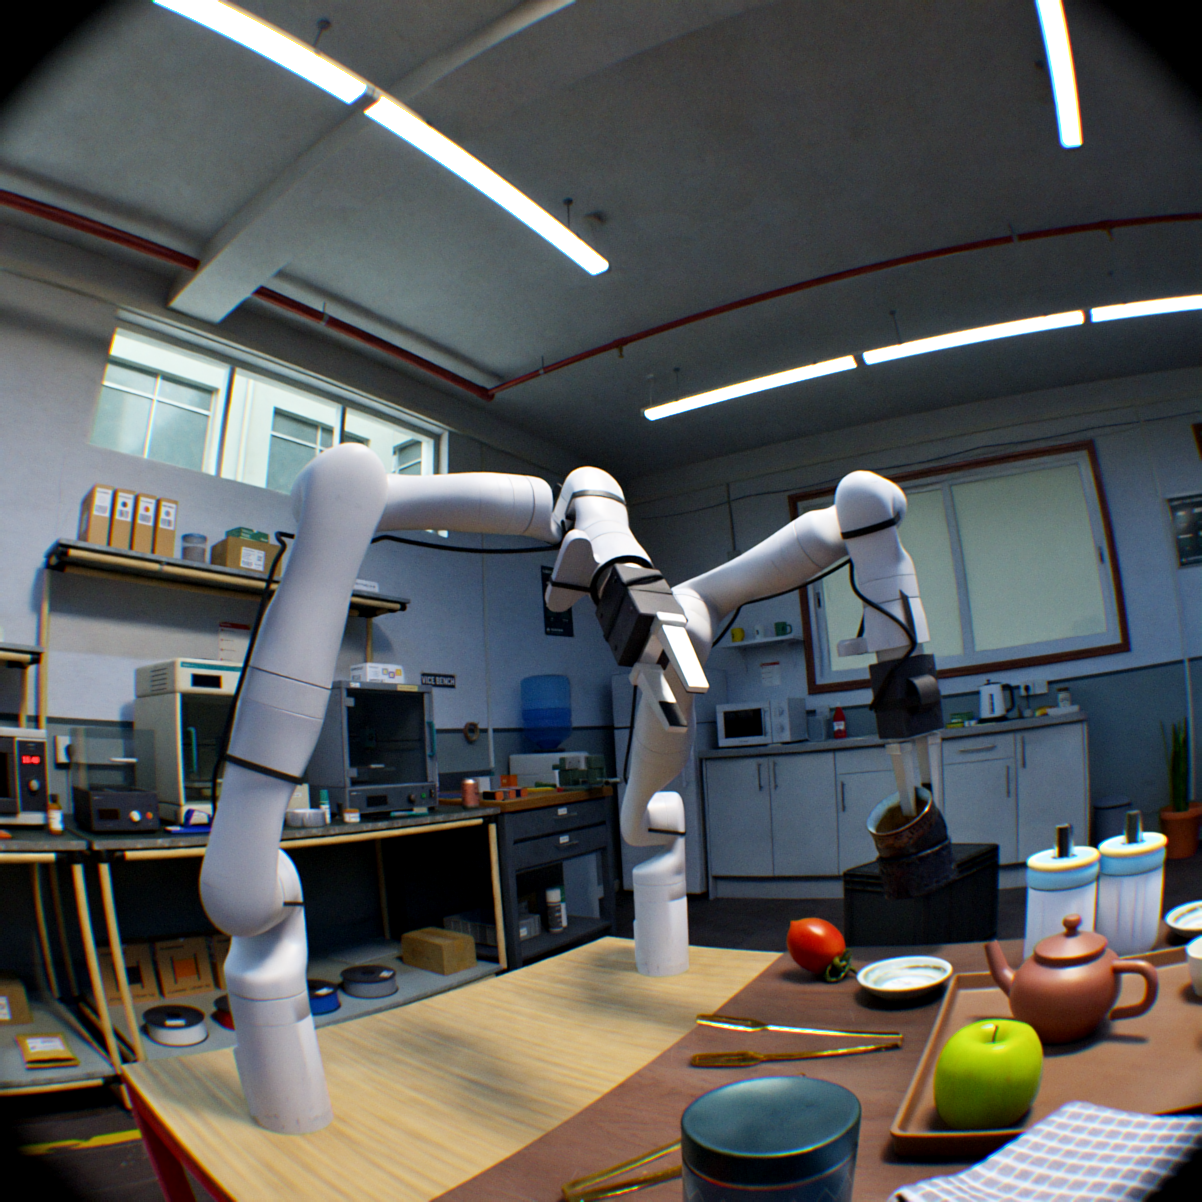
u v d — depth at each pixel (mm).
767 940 3151
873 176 2181
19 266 1732
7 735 1363
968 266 2692
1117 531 3559
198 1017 1575
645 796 1156
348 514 677
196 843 1631
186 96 1468
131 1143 1064
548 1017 993
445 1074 774
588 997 1083
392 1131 608
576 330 3322
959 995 553
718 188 2314
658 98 1849
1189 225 1990
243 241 2093
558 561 753
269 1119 566
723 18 1366
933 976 606
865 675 4382
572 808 3084
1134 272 2466
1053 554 3810
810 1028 507
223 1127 545
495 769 3824
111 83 1276
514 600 4166
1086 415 3698
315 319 2775
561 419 4336
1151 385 3435
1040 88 1527
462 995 1095
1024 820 3241
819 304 3116
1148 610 3411
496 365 3606
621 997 1075
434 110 1666
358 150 1779
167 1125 514
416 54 1563
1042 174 1981
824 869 3808
